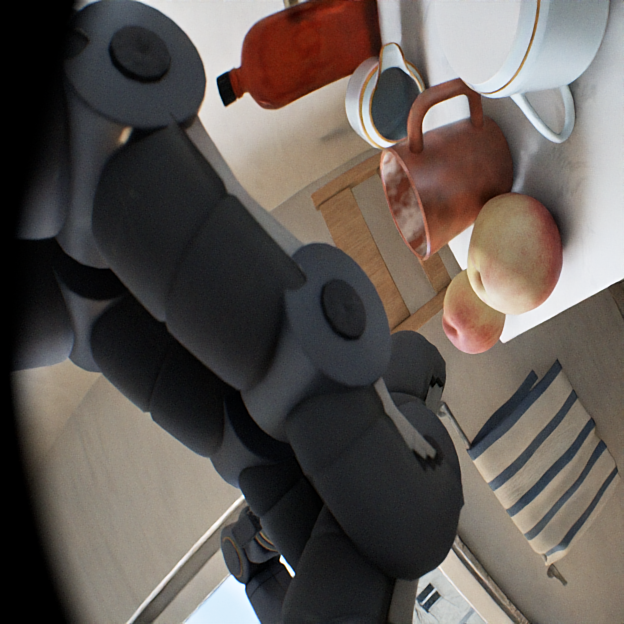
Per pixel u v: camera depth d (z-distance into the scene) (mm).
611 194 196
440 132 212
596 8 112
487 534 812
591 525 983
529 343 985
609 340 1155
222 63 276
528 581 840
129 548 272
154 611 310
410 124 177
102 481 254
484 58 119
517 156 243
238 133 402
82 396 242
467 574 846
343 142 703
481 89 134
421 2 224
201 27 203
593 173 198
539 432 846
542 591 855
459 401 845
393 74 290
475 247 218
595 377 1093
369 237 661
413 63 281
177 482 410
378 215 809
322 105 547
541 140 216
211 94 294
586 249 237
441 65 251
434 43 242
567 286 275
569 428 900
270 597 215
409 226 259
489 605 856
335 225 620
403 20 255
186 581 412
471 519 799
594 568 959
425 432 52
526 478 809
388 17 270
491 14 105
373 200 807
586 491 892
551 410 874
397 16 258
